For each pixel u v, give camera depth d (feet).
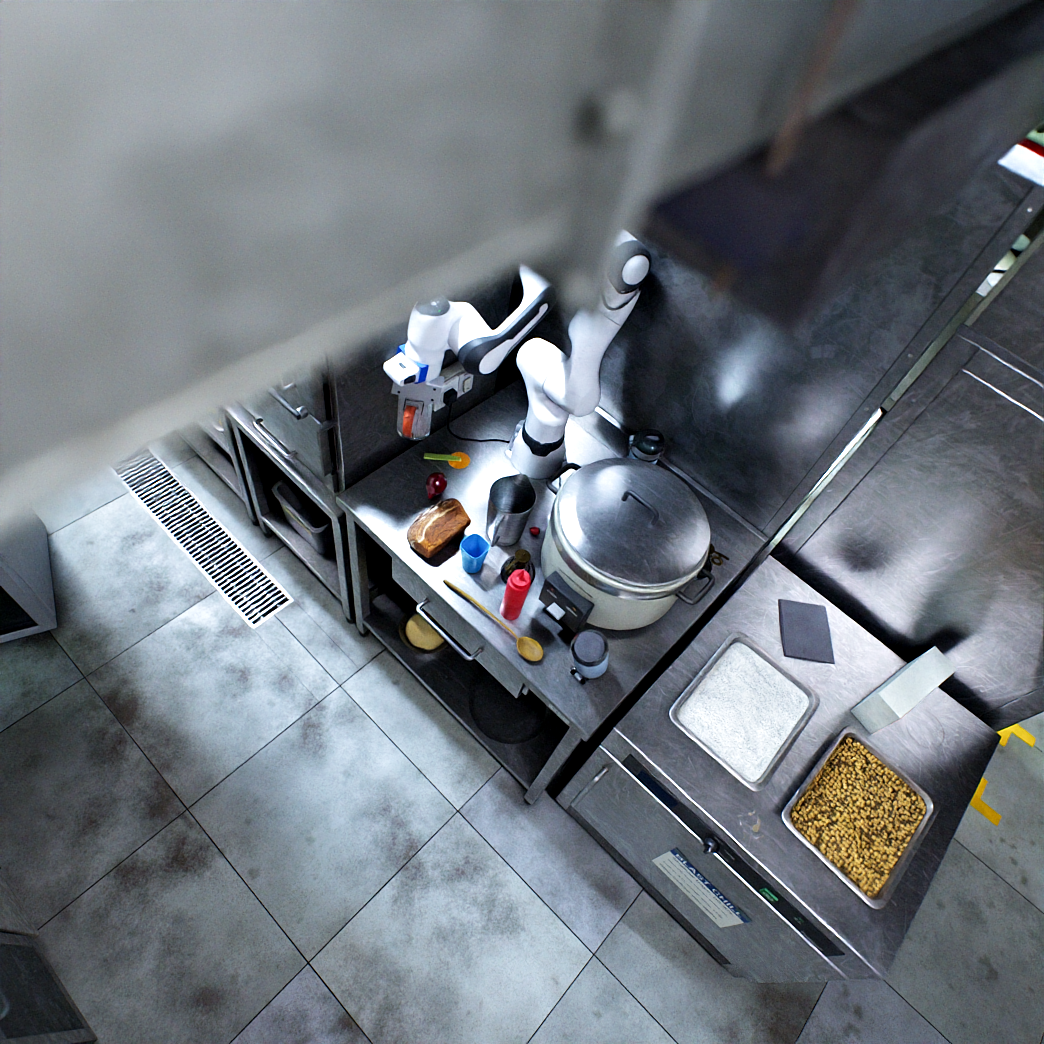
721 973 6.992
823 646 5.909
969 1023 7.091
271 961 6.465
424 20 0.604
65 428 0.605
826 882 4.854
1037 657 5.238
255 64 0.522
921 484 5.110
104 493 8.946
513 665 5.514
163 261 0.571
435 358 5.028
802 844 4.977
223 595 8.428
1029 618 5.107
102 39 0.441
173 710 7.587
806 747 5.400
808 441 5.378
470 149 0.751
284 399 5.587
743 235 1.255
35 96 0.435
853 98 1.488
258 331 0.698
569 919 7.055
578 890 7.220
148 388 0.643
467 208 0.811
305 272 0.693
